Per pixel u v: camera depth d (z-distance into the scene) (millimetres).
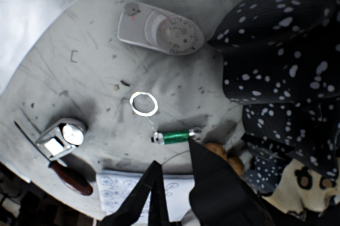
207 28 115
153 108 134
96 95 114
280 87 89
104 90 114
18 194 900
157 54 114
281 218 273
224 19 96
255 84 102
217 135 174
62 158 128
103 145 136
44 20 157
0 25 105
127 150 147
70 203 165
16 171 251
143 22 83
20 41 149
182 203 205
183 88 134
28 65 79
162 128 147
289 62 74
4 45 130
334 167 60
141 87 123
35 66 82
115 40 100
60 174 113
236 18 83
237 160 179
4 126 85
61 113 109
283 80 85
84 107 114
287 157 127
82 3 77
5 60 145
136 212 68
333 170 60
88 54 97
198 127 149
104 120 125
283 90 89
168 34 90
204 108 150
